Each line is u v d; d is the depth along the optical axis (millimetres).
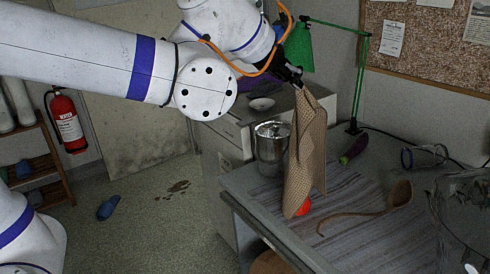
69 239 2181
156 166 2841
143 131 2703
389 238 966
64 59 469
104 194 2568
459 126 1221
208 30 654
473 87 1127
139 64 504
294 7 1723
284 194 1035
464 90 1149
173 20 2549
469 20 1072
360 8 1405
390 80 1396
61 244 816
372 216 1047
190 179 2632
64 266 1989
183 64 524
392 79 1387
